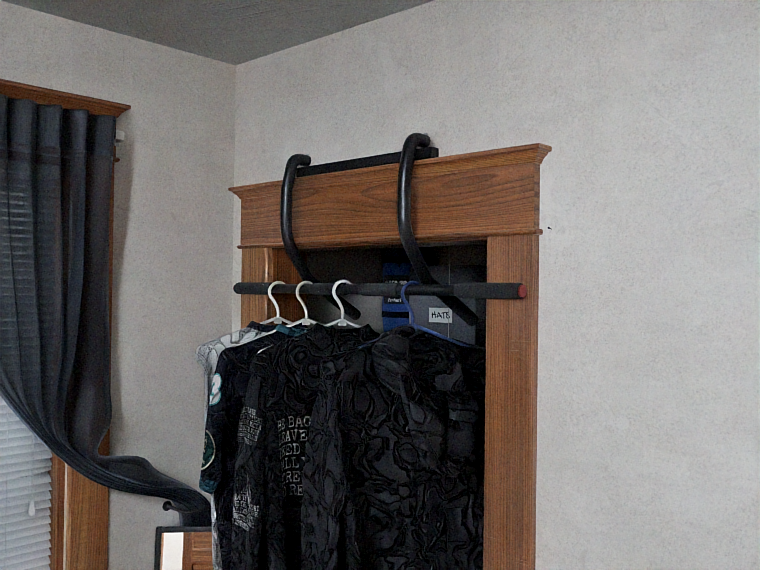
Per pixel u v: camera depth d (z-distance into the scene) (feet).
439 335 5.798
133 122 6.709
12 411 6.006
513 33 5.276
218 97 7.356
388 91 6.083
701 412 4.356
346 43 6.425
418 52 5.872
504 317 5.215
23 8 6.020
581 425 4.872
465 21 5.564
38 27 6.106
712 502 4.306
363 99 6.275
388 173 5.913
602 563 4.757
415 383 5.189
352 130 6.358
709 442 4.322
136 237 6.734
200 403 7.221
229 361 6.207
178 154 7.039
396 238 5.873
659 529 4.512
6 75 5.928
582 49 4.911
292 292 6.637
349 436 5.482
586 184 4.876
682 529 4.419
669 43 4.519
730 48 4.279
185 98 7.090
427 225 5.691
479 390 5.915
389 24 6.087
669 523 4.472
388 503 5.600
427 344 5.614
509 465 5.167
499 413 5.230
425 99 5.815
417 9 5.886
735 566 4.215
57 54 6.218
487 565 5.277
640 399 4.606
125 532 6.668
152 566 6.860
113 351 6.581
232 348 6.250
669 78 4.516
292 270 7.230
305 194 6.650
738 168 4.239
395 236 5.901
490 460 5.275
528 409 5.072
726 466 4.257
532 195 5.070
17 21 5.987
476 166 5.365
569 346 4.940
